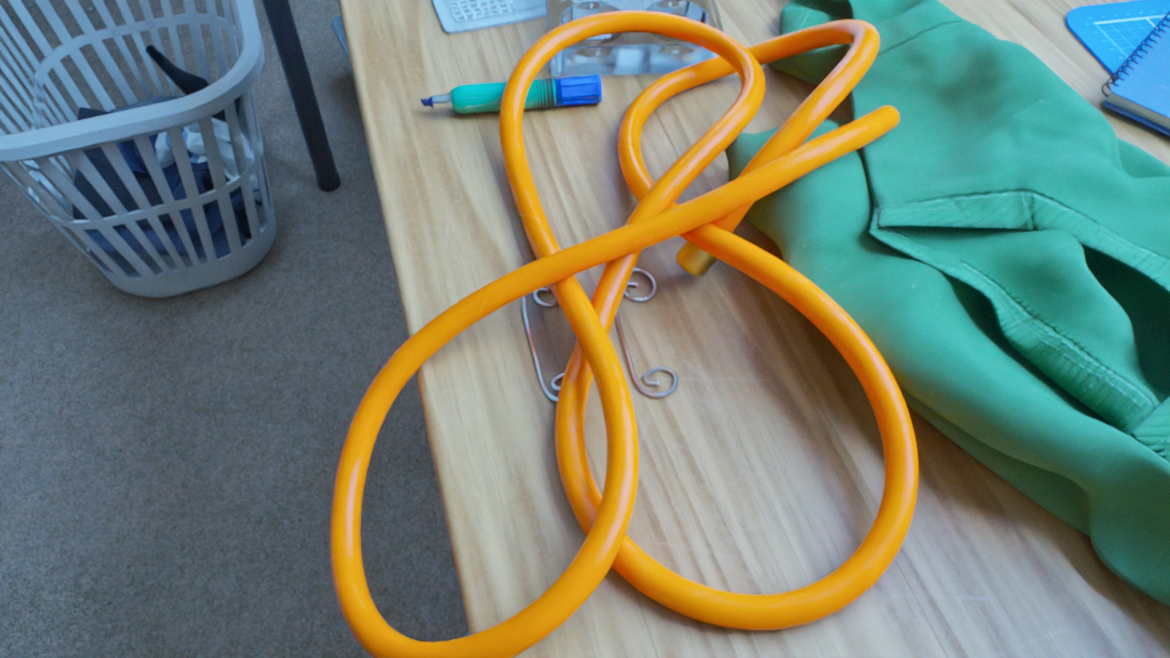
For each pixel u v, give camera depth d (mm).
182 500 1202
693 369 412
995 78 448
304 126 1473
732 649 331
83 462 1238
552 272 408
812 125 416
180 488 1213
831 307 375
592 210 479
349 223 1540
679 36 537
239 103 1638
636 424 393
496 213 477
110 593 1118
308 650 1076
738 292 442
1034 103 429
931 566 352
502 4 602
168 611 1104
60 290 1439
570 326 428
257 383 1325
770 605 328
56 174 1147
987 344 387
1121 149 469
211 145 1210
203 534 1171
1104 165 407
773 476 377
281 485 1218
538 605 319
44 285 1446
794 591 333
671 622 337
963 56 469
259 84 1791
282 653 1073
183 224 1300
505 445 386
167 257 1480
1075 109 427
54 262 1479
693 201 406
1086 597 344
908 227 410
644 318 432
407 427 1279
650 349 420
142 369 1340
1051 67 566
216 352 1361
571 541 358
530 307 435
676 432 391
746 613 327
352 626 353
